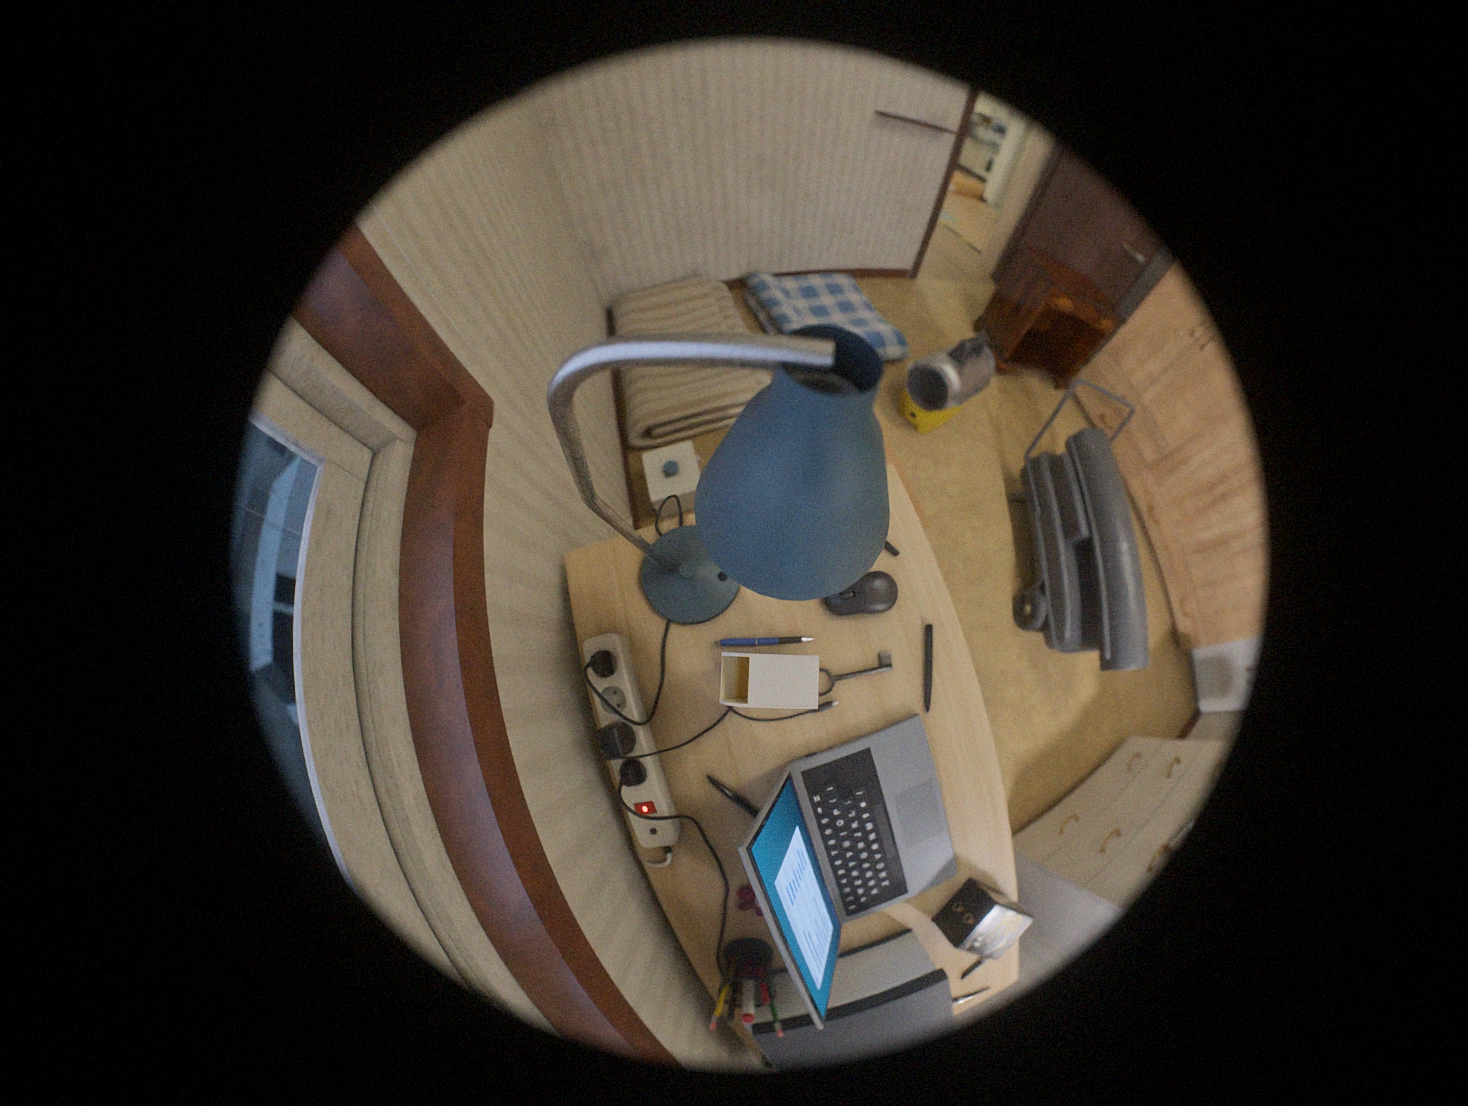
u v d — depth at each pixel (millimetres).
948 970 292
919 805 399
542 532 527
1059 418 1509
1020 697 1100
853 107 728
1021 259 1093
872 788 411
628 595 509
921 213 1343
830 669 477
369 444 282
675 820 397
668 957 326
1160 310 697
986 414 1486
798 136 891
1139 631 696
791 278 1597
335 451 225
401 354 236
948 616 496
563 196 901
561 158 745
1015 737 1054
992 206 2732
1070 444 998
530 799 283
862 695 465
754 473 154
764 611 502
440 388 306
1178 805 405
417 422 329
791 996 254
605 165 855
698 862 393
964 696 459
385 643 241
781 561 187
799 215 1339
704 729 454
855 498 155
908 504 550
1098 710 1051
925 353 1600
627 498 1243
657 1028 180
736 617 500
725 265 1573
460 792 220
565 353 818
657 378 1375
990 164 2264
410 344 233
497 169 355
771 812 311
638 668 478
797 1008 226
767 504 160
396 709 227
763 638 481
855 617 498
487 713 272
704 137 844
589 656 442
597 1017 139
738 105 709
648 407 1272
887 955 292
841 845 385
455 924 146
